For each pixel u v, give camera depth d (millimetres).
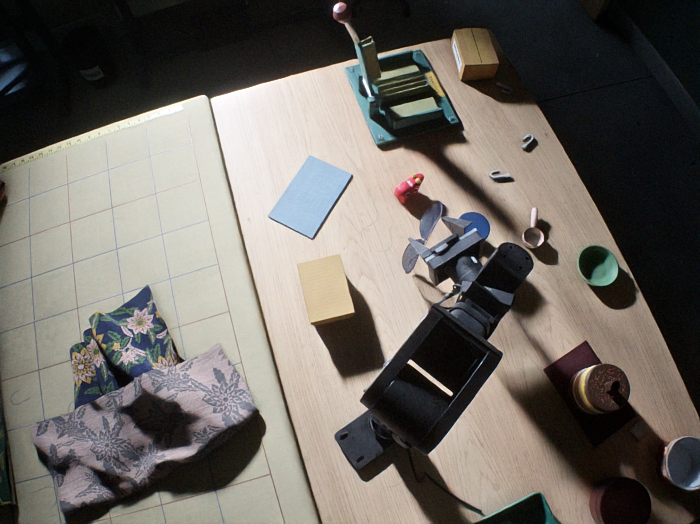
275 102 1075
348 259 931
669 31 1997
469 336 472
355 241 945
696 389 1634
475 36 1070
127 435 775
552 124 2073
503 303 672
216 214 951
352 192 985
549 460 788
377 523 759
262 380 830
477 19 2321
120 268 912
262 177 1003
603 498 719
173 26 2351
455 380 479
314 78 1099
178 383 785
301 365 858
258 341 855
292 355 865
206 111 1048
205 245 926
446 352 534
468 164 1005
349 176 995
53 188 985
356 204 975
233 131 1048
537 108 1059
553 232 945
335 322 886
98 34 1993
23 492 756
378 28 2299
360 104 1054
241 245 931
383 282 913
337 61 2224
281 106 1071
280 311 896
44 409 812
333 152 1022
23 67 2300
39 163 1011
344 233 952
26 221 957
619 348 856
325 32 2298
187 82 2201
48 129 2131
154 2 2353
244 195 988
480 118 1049
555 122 2077
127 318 869
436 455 797
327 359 862
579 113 2096
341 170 1001
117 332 828
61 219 956
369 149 1023
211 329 865
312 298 853
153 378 776
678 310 1749
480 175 995
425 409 438
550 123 2075
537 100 2124
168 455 768
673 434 794
